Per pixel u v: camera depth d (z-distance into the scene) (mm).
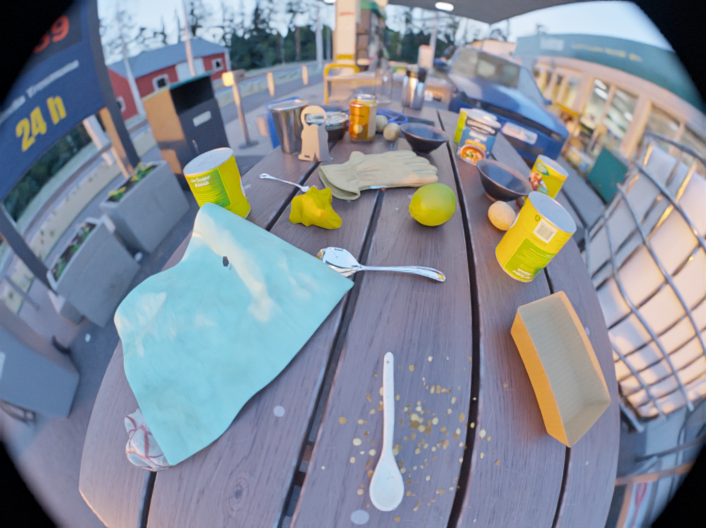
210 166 235
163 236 1295
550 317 219
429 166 397
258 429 159
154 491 95
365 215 327
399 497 120
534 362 170
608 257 654
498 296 247
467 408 173
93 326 834
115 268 918
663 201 265
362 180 355
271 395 179
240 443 149
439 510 115
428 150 451
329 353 209
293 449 152
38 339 377
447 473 137
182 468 122
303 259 242
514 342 211
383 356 206
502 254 271
